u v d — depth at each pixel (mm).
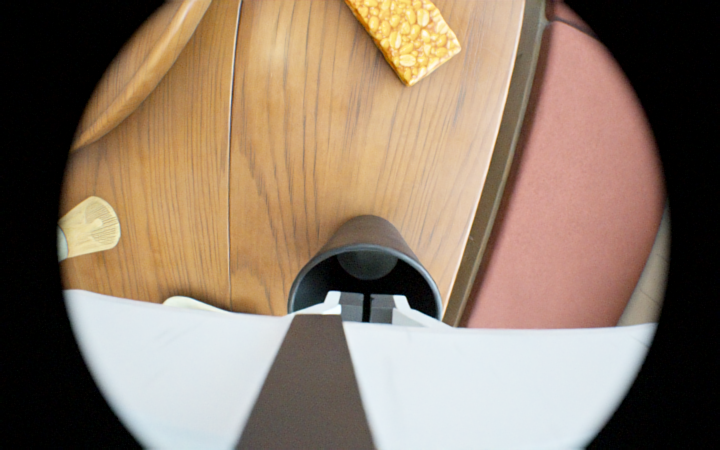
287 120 191
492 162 648
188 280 239
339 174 202
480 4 159
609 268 546
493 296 578
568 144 465
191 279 239
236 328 57
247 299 243
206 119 192
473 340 58
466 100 182
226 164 203
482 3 159
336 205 210
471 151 193
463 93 180
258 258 229
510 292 573
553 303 580
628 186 483
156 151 200
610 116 441
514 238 532
